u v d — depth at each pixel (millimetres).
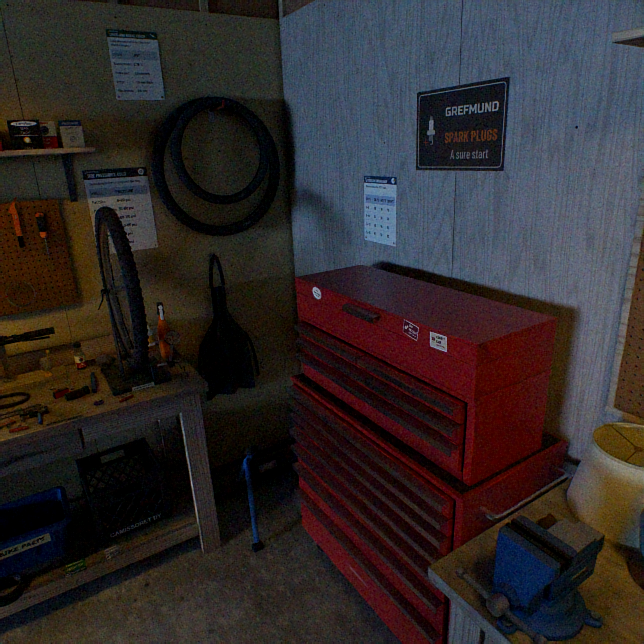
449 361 1273
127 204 2278
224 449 2915
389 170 1971
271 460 2858
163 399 1965
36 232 2091
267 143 2438
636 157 1189
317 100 2294
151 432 2639
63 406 1908
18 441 1716
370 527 1707
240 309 2733
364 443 1591
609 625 938
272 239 2726
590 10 1204
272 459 2868
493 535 1177
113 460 2426
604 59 1202
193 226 2402
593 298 1361
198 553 2341
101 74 2087
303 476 2042
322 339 1748
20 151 1811
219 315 2623
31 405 1913
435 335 1291
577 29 1241
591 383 1420
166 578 2205
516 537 927
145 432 2621
